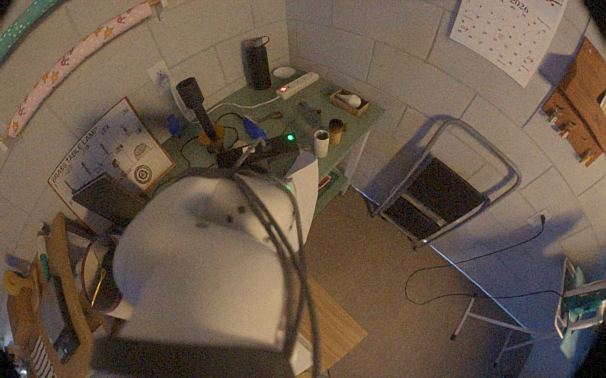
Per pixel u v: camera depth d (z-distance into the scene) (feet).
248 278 0.291
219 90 2.447
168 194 0.413
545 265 1.226
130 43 1.133
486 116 1.392
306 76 2.565
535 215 1.277
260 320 0.249
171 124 1.938
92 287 0.871
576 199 0.620
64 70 0.596
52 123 0.825
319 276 3.567
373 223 4.063
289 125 2.192
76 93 0.939
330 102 2.370
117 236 1.065
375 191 4.017
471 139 1.714
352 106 2.215
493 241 2.148
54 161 0.992
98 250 1.058
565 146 0.644
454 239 2.953
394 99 2.238
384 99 2.356
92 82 1.037
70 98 0.904
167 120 1.998
